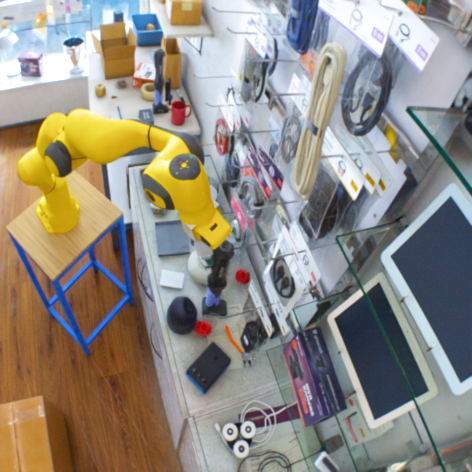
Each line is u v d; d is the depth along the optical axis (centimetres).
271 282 86.7
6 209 242.6
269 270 88.6
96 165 283.2
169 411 155.3
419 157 55.0
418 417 65.0
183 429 117.5
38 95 279.1
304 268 71.4
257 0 98.6
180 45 210.1
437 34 48.6
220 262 96.7
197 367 104.6
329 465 77.1
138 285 222.1
